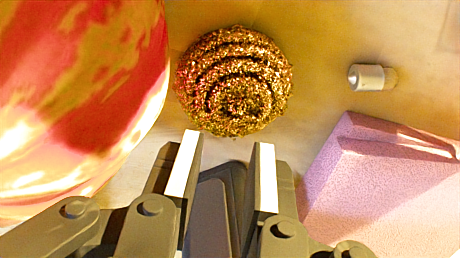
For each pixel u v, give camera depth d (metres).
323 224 0.252
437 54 0.200
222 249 0.189
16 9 0.072
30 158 0.085
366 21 0.182
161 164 0.110
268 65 0.170
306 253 0.082
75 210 0.079
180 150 0.111
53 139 0.087
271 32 0.183
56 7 0.080
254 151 0.120
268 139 0.232
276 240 0.084
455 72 0.210
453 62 0.204
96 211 0.082
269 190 0.101
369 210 0.248
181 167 0.104
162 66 0.125
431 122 0.238
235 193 0.218
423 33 0.189
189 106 0.178
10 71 0.074
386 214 0.254
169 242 0.078
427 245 0.303
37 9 0.076
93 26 0.085
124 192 0.253
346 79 0.207
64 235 0.074
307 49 0.191
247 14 0.175
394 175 0.224
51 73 0.079
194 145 0.115
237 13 0.174
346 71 0.203
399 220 0.263
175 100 0.205
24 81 0.076
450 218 0.276
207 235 0.200
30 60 0.076
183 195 0.094
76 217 0.078
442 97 0.223
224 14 0.174
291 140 0.235
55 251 0.070
